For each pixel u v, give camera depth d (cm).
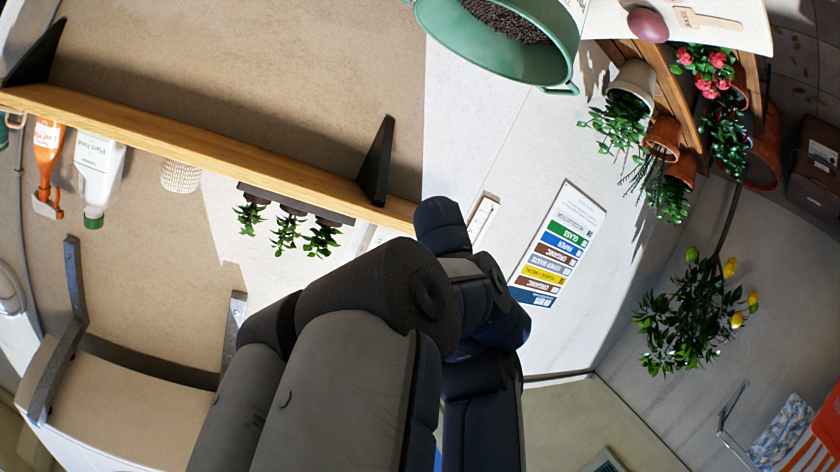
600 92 75.0
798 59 32.1
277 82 48.0
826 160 38.3
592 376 170.2
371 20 48.6
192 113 43.8
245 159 39.7
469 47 49.8
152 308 55.0
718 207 124.5
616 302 136.6
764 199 95.0
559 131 75.6
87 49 25.9
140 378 49.1
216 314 62.7
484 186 74.5
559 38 29.4
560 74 40.5
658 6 26.8
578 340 136.4
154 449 36.5
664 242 135.1
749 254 101.0
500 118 67.7
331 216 48.8
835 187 34.0
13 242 27.3
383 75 54.6
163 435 41.2
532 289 99.1
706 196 133.0
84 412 29.2
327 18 45.6
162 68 37.2
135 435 35.8
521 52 47.6
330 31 47.1
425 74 57.3
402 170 65.1
